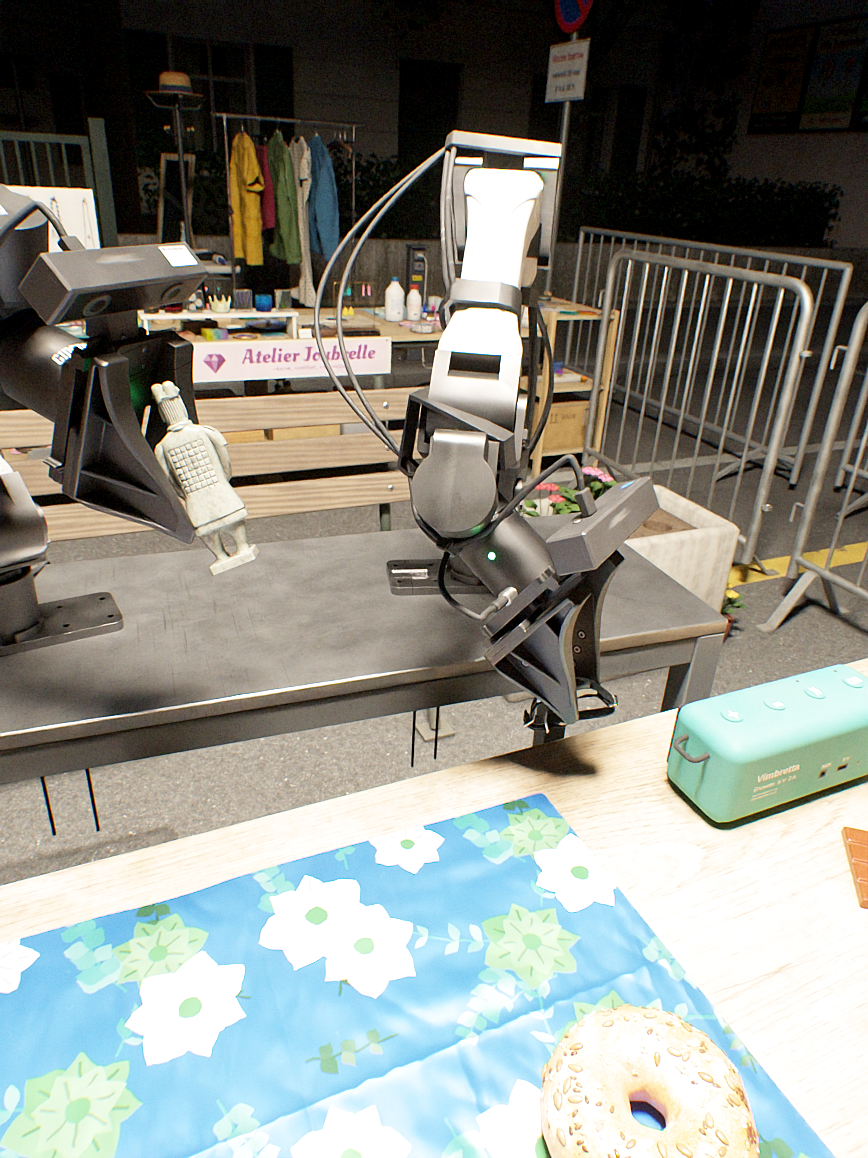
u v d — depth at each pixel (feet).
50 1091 1.389
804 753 2.023
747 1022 1.571
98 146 21.829
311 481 7.022
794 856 1.971
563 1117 1.294
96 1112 1.362
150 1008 1.534
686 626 2.757
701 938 1.742
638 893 1.844
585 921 1.763
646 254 10.813
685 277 10.196
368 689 2.405
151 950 1.646
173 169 20.741
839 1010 1.604
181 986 1.578
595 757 2.273
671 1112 1.338
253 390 12.430
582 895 1.826
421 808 2.056
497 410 1.966
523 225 2.147
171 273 1.641
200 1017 1.522
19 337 1.677
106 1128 1.340
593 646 2.092
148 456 1.646
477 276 2.088
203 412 6.518
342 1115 1.375
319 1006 1.552
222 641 2.519
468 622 2.703
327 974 1.615
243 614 2.676
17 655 2.393
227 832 1.950
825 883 1.898
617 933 1.738
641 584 3.025
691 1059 1.370
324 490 7.081
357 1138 1.344
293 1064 1.449
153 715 2.193
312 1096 1.401
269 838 1.939
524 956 1.677
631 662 2.746
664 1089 1.359
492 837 1.975
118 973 1.596
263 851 1.901
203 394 12.451
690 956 1.700
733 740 1.952
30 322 1.707
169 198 20.994
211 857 1.877
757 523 9.536
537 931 1.734
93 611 2.581
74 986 1.566
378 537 3.293
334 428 11.679
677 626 2.749
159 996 1.556
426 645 2.558
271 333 10.819
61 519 6.257
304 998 1.565
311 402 6.864
